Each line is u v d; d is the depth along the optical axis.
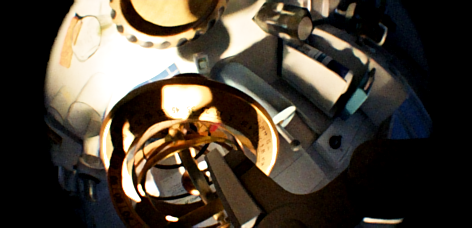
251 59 0.394
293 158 0.332
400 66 0.460
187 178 0.063
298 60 0.360
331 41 0.324
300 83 0.419
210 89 0.054
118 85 0.194
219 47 0.303
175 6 0.146
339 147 0.263
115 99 0.206
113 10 0.066
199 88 0.051
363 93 0.205
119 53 0.155
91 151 0.122
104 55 0.128
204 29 0.191
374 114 0.274
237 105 0.062
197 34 0.199
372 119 0.290
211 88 0.054
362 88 0.209
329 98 0.322
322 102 0.361
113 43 0.130
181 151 0.050
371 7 0.367
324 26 0.368
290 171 0.311
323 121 0.420
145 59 0.208
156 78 0.256
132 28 0.110
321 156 0.308
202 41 0.265
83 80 0.107
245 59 0.381
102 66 0.137
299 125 0.436
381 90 0.213
